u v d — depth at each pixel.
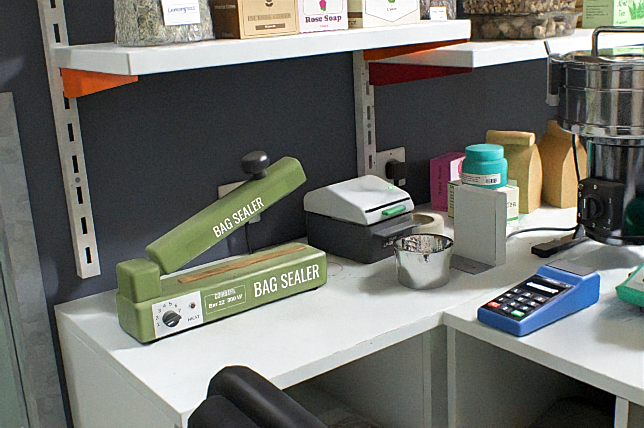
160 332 1.081
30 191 1.188
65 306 1.234
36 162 1.186
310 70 1.464
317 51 1.099
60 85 1.161
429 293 1.205
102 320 1.171
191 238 1.105
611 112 1.157
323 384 1.439
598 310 1.108
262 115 1.418
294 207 1.502
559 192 1.607
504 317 1.046
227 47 1.011
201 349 1.056
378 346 1.071
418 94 1.645
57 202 1.217
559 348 1.000
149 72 0.953
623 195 1.223
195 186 1.362
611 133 1.166
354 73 1.524
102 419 1.153
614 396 1.441
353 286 1.251
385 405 1.295
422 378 1.201
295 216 1.508
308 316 1.145
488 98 1.781
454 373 1.152
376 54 1.471
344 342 1.053
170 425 0.928
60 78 1.159
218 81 1.350
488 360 1.192
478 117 1.772
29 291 1.214
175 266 1.098
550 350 0.997
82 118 1.216
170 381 0.971
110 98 1.238
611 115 1.158
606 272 1.250
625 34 1.548
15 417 2.533
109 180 1.263
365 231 1.326
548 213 1.585
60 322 1.229
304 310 1.167
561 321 1.080
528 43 1.376
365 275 1.297
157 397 0.943
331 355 1.021
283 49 1.064
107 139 1.248
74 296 1.264
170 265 1.093
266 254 1.225
